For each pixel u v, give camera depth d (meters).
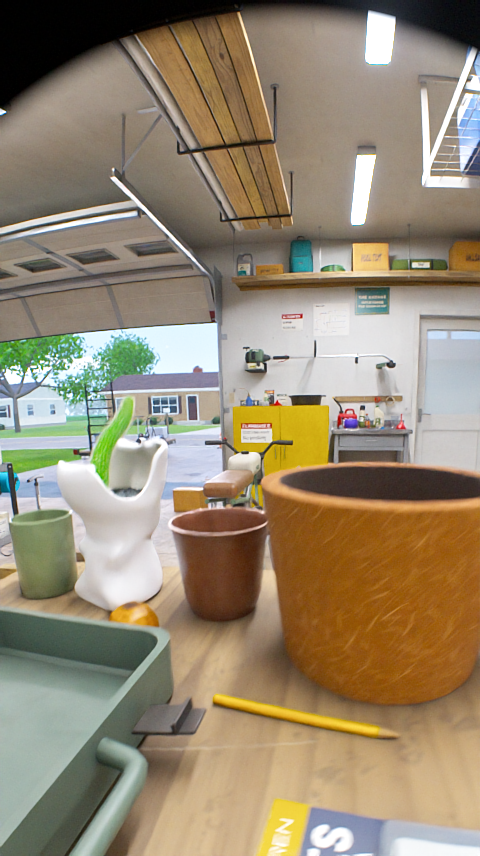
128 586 0.481
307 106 2.266
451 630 0.303
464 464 4.863
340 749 0.279
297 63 1.889
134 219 2.960
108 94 2.016
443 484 0.436
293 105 2.257
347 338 4.620
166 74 1.571
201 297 4.504
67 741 0.272
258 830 0.220
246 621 0.456
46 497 5.695
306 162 2.909
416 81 1.978
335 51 1.785
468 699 0.323
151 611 0.424
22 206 3.221
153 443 0.497
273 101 2.217
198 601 0.448
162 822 0.223
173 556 3.305
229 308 4.708
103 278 4.120
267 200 2.881
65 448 13.795
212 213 3.742
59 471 0.450
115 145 2.554
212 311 4.611
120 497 0.493
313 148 2.725
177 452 11.688
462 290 4.356
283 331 4.687
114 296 4.553
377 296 4.483
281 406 4.418
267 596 0.517
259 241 4.470
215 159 2.326
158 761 0.268
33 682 0.334
